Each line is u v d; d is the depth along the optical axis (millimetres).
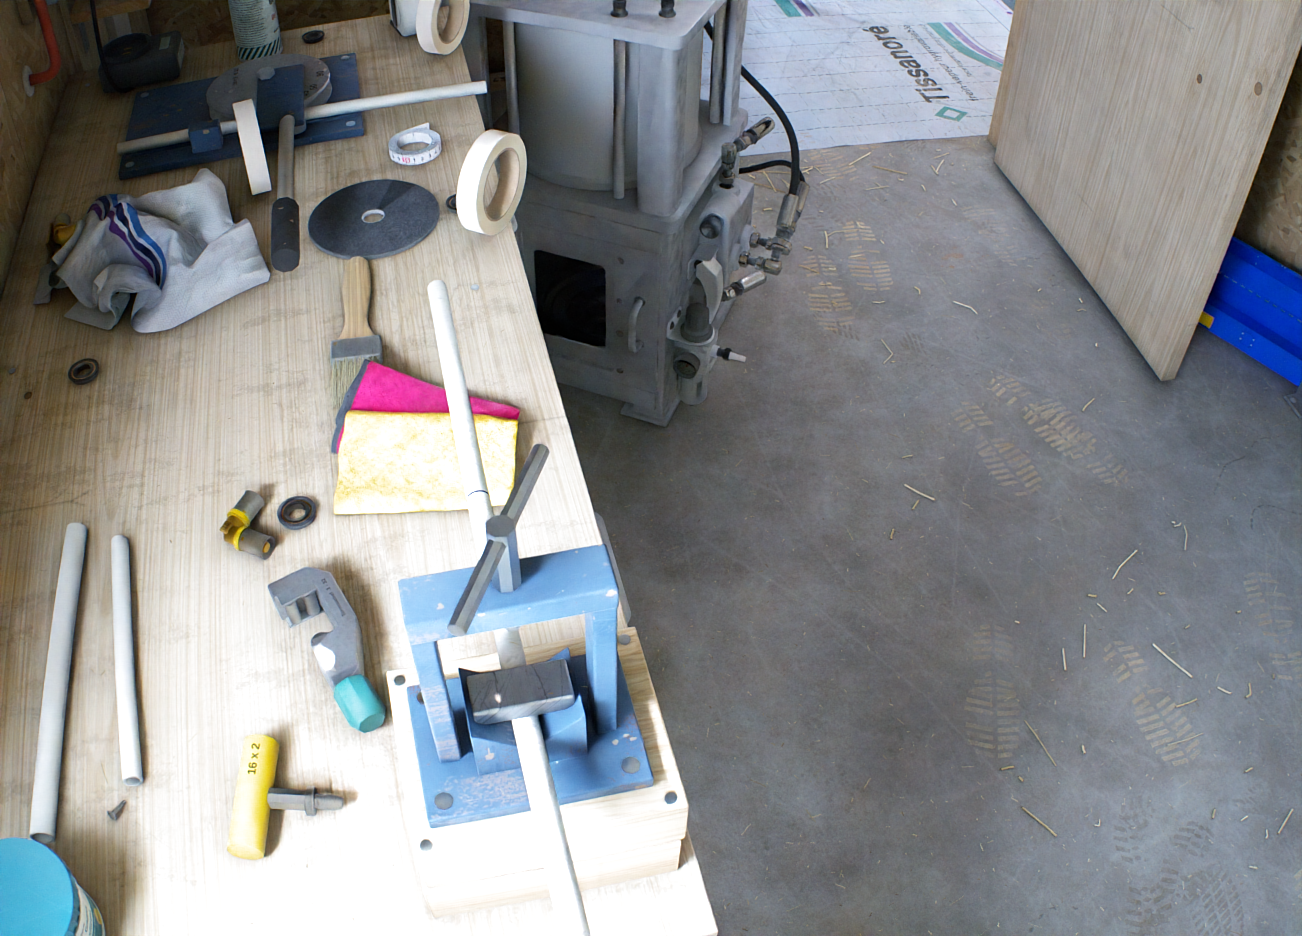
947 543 2107
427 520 971
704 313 2122
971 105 3222
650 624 1984
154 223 1141
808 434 2295
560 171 2015
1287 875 1615
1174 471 2233
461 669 685
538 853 691
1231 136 1993
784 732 1839
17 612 893
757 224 2777
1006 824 1714
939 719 1851
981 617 1991
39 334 1139
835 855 1687
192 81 1488
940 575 2056
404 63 1524
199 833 767
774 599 2021
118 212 1155
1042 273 2673
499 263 1211
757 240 2211
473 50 1869
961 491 2195
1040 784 1761
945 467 2237
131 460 1015
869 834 1711
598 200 1995
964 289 2621
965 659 1931
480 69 1892
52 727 800
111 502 980
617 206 1983
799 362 2439
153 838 762
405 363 1104
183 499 984
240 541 931
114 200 1186
